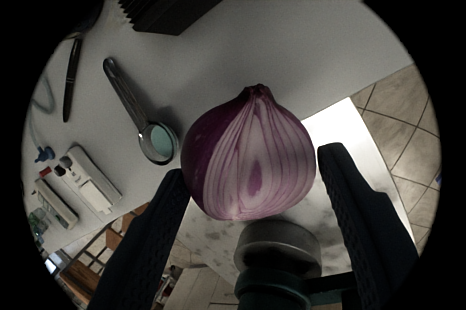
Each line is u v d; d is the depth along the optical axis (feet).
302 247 0.838
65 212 1.319
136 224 0.249
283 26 0.420
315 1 0.371
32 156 1.208
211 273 6.131
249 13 0.426
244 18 0.435
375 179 0.703
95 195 0.946
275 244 0.855
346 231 0.193
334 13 0.372
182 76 0.562
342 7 0.358
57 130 0.910
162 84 0.595
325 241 0.954
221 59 0.504
